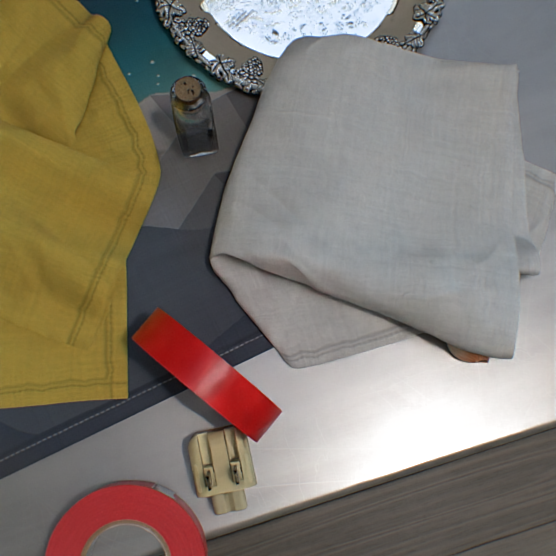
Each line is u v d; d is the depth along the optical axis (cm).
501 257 41.8
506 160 44.5
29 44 46.0
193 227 44.3
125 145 45.0
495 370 43.2
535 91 46.1
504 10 47.0
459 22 46.8
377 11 46.8
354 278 40.7
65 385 42.6
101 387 42.6
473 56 46.4
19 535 41.5
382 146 43.5
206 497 41.9
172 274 43.8
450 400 42.9
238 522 41.7
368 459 42.3
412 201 43.5
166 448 42.3
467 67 45.4
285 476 42.1
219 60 45.1
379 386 43.0
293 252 40.6
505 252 42.0
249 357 43.1
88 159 42.6
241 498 40.6
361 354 43.3
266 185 42.4
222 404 35.7
